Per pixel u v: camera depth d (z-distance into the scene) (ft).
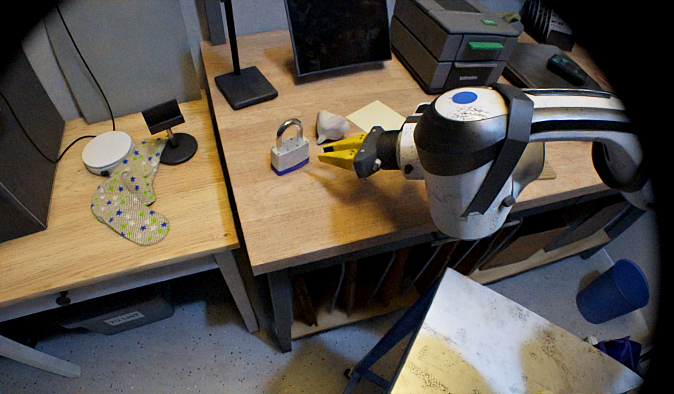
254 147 2.055
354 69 2.523
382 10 2.225
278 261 1.681
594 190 2.087
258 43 2.714
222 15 2.639
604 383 1.250
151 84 2.825
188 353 4.358
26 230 2.254
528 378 1.272
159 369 4.245
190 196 2.483
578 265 5.132
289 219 1.787
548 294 4.861
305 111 2.239
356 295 4.028
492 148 0.875
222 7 2.578
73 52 2.387
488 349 1.333
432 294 1.543
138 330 4.494
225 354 4.363
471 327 1.380
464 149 0.894
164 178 2.571
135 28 2.425
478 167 0.931
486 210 1.074
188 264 2.540
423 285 3.831
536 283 4.952
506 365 1.300
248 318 3.980
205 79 3.134
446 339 1.354
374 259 3.778
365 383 4.212
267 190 1.884
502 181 0.959
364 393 4.152
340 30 2.210
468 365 1.301
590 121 0.793
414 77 2.497
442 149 0.934
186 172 2.603
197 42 2.786
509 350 1.331
